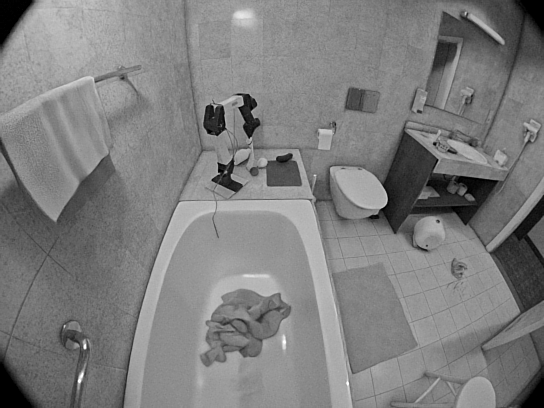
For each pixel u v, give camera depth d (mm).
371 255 1438
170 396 483
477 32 677
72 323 261
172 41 724
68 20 172
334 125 1327
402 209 1488
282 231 1031
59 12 136
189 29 838
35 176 179
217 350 789
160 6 517
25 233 189
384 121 1337
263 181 1171
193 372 694
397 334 960
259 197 1064
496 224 1285
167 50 703
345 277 1299
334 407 377
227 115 1282
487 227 1406
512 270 1146
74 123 259
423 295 1145
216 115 804
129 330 483
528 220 1292
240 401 637
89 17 227
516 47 603
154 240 759
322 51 998
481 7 511
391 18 790
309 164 1608
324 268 757
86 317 318
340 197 1375
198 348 806
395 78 1091
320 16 834
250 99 969
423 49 903
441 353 800
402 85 1122
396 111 1272
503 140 1124
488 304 967
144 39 506
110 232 481
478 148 1338
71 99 232
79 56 258
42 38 132
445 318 980
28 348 123
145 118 652
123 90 481
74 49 233
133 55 478
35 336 152
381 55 985
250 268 1177
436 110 1229
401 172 1483
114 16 311
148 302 601
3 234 136
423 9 691
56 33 160
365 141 1465
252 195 1074
